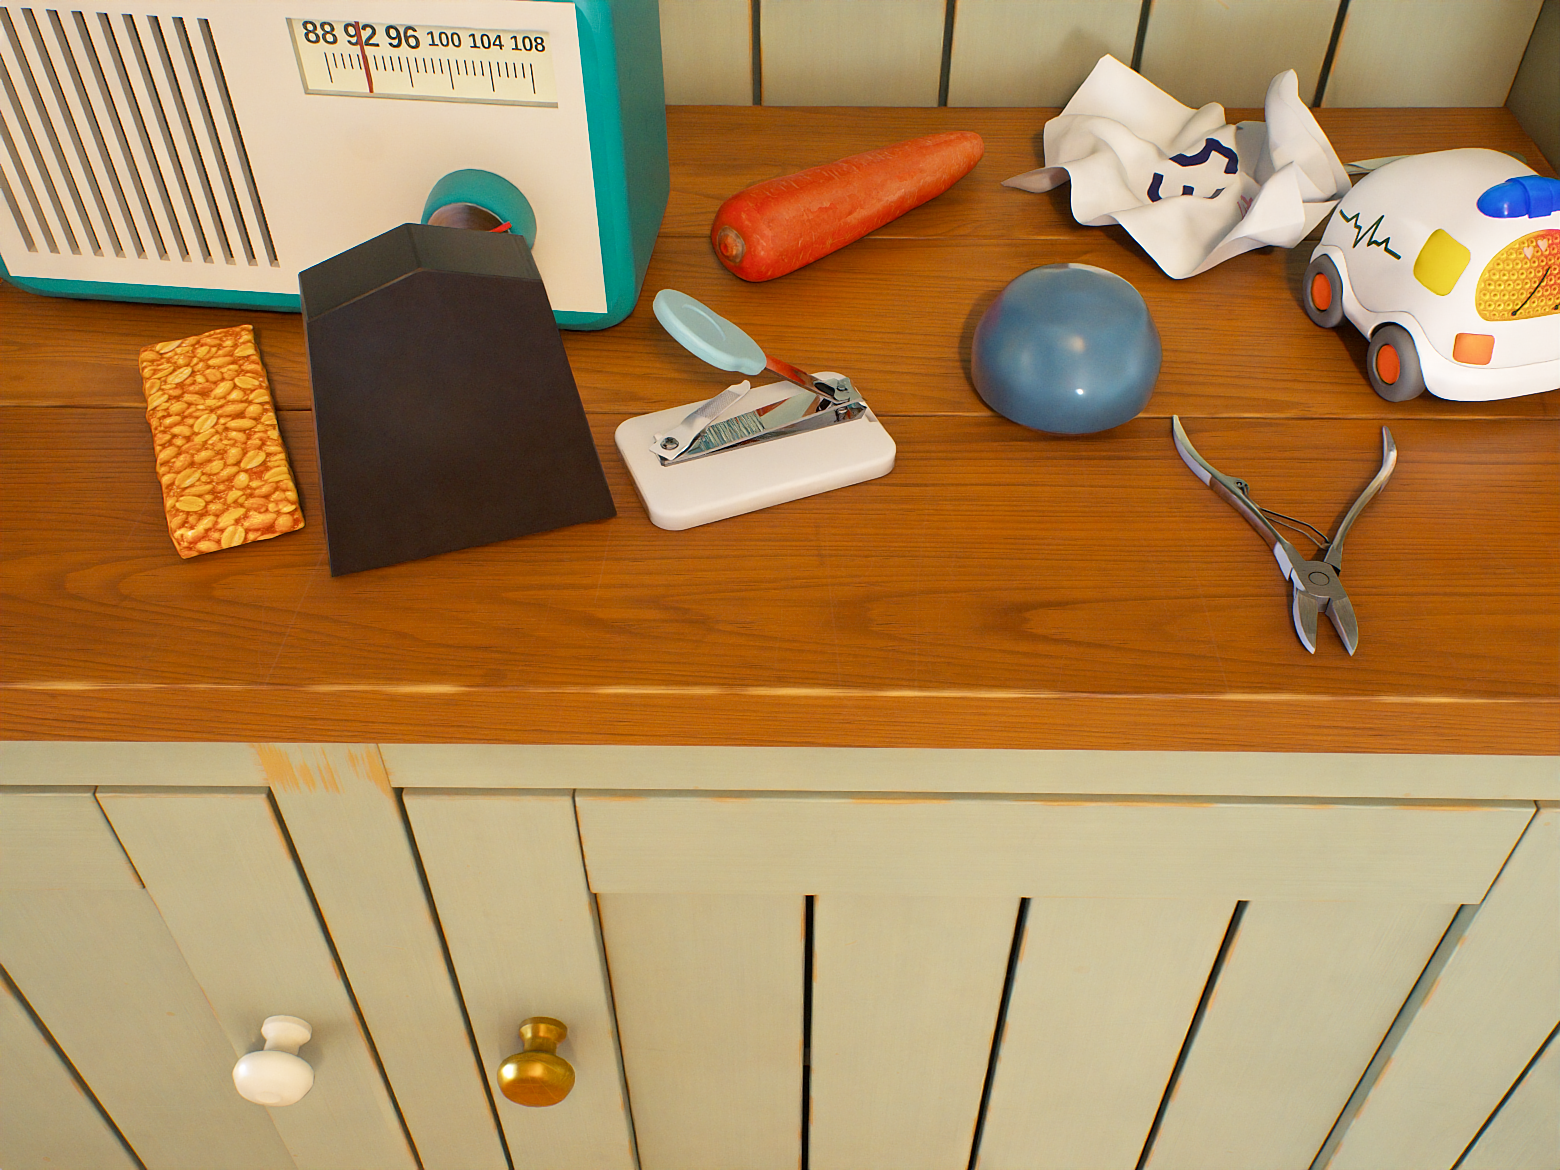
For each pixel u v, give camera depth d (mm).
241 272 586
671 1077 689
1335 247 590
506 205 537
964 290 627
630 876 559
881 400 572
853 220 627
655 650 476
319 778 517
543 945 594
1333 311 592
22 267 595
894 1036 660
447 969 609
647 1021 653
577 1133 714
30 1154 751
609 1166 740
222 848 548
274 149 546
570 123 526
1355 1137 706
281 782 519
